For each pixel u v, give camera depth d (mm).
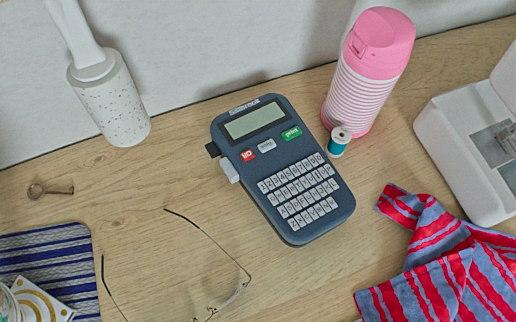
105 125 363
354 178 474
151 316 393
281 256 429
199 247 430
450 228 423
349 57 371
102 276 383
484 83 455
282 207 405
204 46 426
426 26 571
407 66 559
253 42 454
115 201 450
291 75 542
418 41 584
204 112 510
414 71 555
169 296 404
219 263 423
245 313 399
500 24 618
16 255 412
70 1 254
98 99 325
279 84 534
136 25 357
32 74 352
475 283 414
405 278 397
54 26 314
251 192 427
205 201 455
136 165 472
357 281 418
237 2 383
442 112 431
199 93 506
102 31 345
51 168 466
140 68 416
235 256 427
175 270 417
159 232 436
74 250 419
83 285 402
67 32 275
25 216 436
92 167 469
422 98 534
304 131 449
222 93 528
